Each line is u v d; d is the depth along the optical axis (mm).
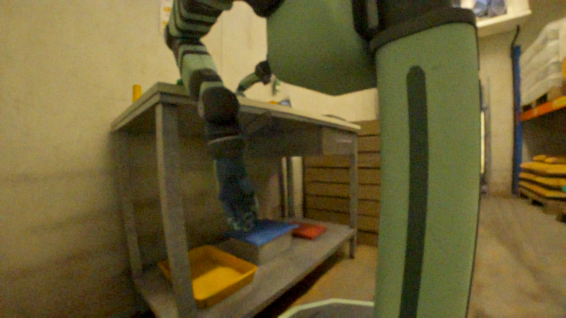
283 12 282
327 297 982
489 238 1422
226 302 668
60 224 663
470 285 204
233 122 357
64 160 673
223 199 365
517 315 708
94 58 729
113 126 742
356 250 1483
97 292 745
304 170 1937
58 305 645
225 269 887
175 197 455
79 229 709
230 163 338
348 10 246
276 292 728
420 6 190
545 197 1860
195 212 1119
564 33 1446
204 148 1160
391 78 212
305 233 1254
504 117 2706
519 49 2445
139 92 782
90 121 735
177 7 353
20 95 571
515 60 2507
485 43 2751
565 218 1539
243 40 1346
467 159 173
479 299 829
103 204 776
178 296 460
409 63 196
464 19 162
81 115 710
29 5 568
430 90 184
